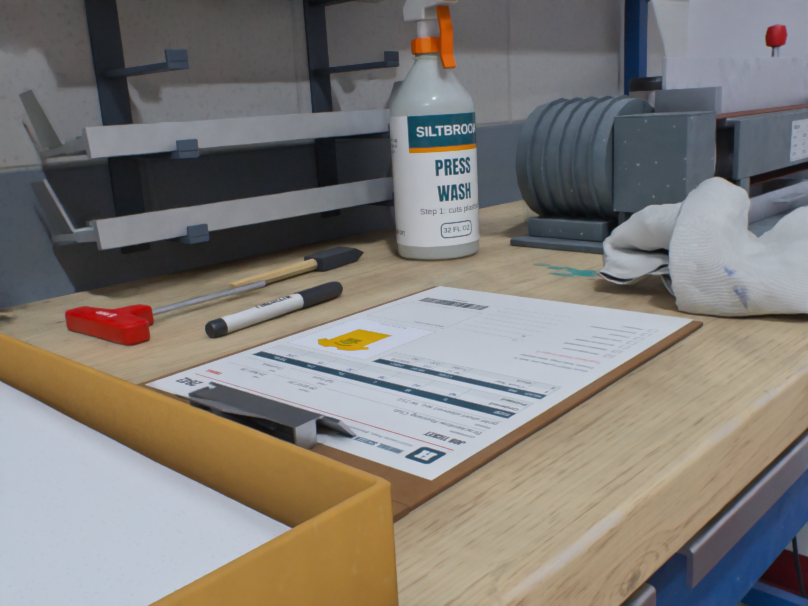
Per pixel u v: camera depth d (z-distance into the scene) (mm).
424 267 769
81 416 360
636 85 1333
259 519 246
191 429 293
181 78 814
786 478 447
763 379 426
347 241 944
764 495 423
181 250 840
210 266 837
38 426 332
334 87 960
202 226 712
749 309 530
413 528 297
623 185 770
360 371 466
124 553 231
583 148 780
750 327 519
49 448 309
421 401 414
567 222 822
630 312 555
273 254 886
